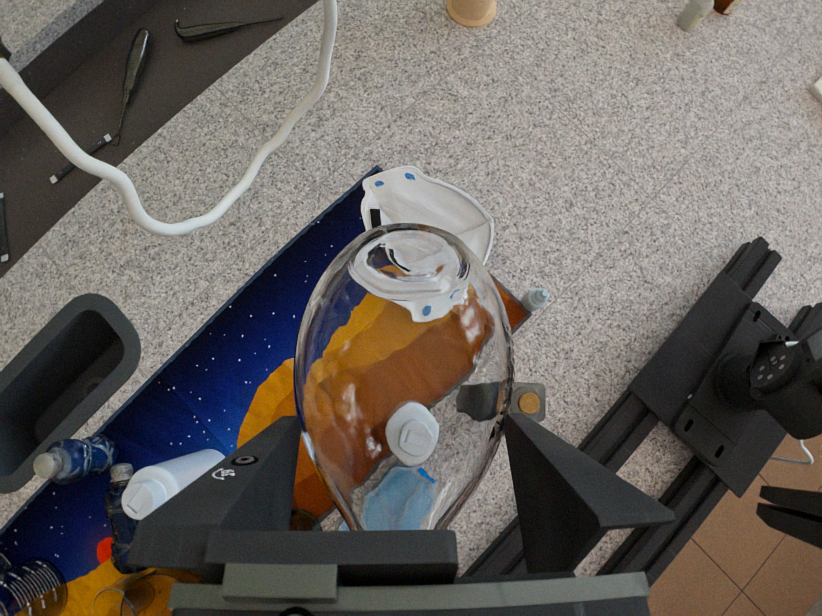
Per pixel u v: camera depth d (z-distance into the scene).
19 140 0.700
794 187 0.638
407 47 0.638
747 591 1.404
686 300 0.607
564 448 0.159
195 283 0.582
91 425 0.553
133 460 0.549
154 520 0.107
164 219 0.591
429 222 0.579
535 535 0.161
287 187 0.604
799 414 0.410
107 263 0.581
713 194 0.629
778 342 0.465
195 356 0.569
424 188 0.563
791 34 0.677
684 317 0.558
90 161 0.349
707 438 0.527
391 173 0.550
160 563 0.099
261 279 0.585
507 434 0.204
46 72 0.681
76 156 0.341
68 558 0.529
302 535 0.101
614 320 0.599
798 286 0.617
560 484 0.137
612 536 0.563
